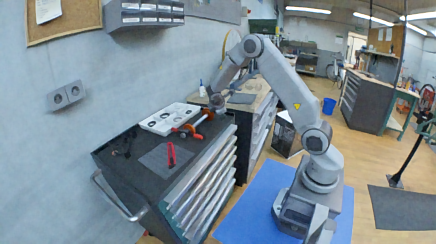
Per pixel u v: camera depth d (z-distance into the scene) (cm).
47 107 35.4
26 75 24.6
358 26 398.1
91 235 54.5
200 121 74.0
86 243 50.5
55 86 37.1
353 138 195.4
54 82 36.3
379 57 191.8
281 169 74.8
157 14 58.3
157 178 47.7
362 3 246.8
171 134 70.8
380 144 176.0
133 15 48.0
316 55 489.5
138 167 51.6
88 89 51.3
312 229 28.8
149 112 87.8
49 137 37.5
